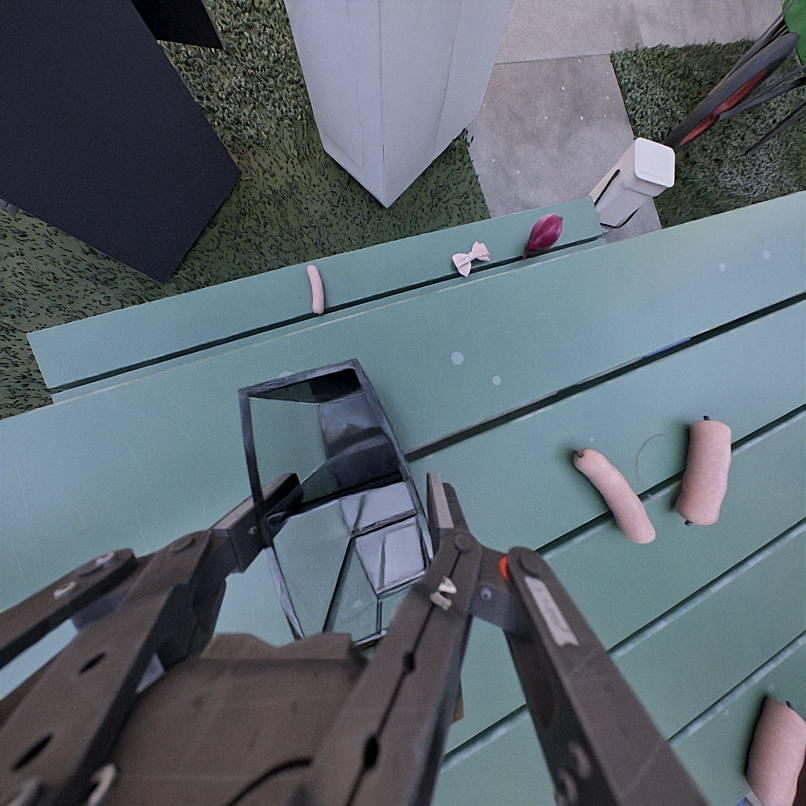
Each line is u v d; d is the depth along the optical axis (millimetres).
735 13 1204
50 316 693
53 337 355
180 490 136
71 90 426
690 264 204
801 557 226
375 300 442
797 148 1256
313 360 149
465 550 53
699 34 1158
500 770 169
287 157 808
